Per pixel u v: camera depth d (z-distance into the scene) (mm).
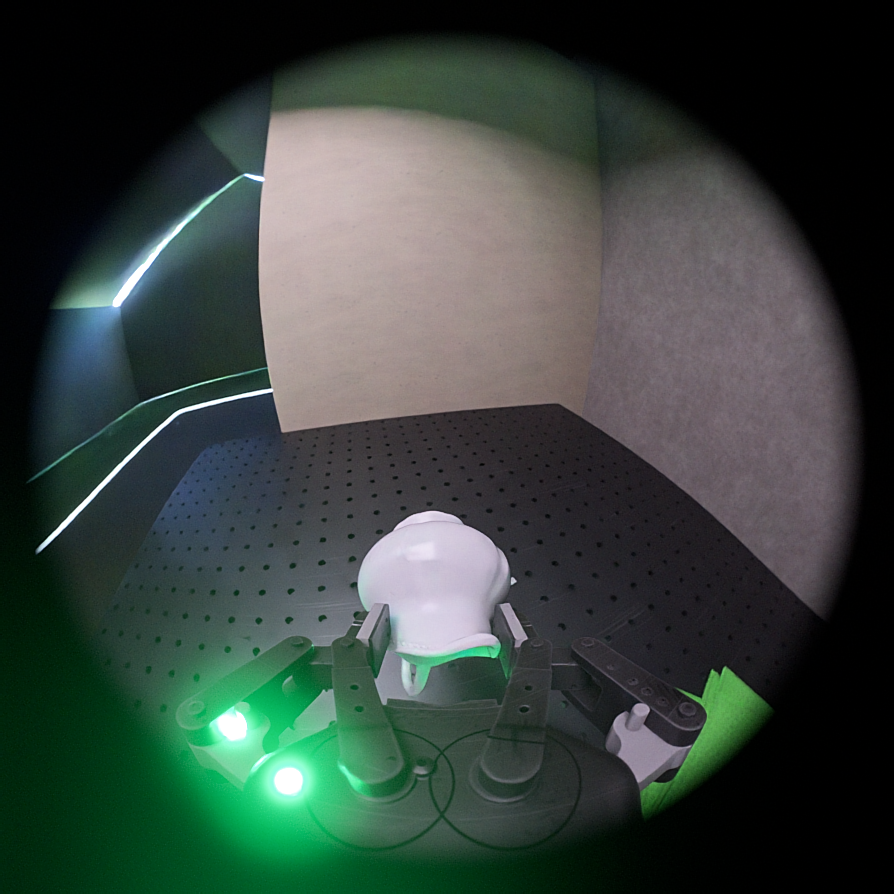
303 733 154
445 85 366
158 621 201
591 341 1108
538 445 719
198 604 258
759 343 387
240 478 551
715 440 619
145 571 263
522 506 508
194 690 146
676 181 397
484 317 922
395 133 466
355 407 942
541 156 602
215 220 2979
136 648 148
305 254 632
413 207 651
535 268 871
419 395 998
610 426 1125
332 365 845
